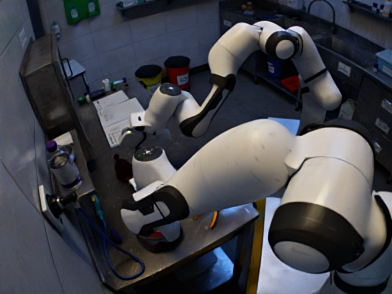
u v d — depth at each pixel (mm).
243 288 1489
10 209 321
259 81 3335
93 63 2753
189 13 2997
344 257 209
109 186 1080
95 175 1132
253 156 288
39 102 820
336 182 237
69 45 2458
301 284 723
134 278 774
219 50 779
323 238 206
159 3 2719
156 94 819
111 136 1308
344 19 2192
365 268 255
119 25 2645
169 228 682
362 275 266
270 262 804
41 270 321
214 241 867
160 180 586
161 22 2891
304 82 998
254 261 1420
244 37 746
